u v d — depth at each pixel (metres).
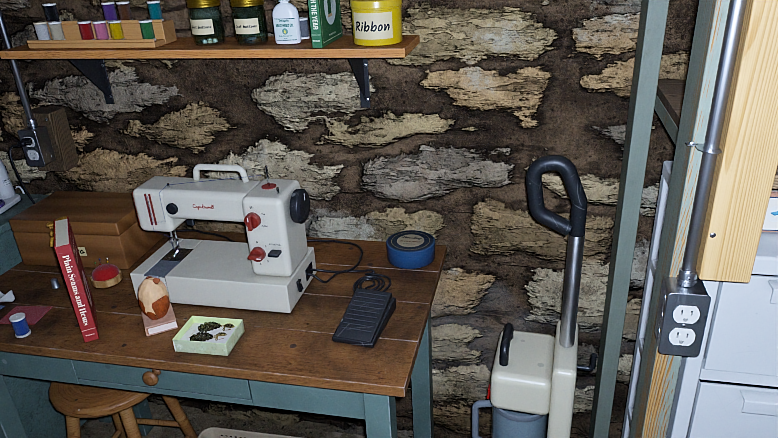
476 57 1.454
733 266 0.827
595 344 1.718
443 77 1.483
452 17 1.406
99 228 1.527
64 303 1.436
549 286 1.663
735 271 0.830
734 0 0.705
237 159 1.692
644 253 1.560
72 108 1.739
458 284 1.714
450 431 1.980
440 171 1.578
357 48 1.277
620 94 1.408
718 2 0.730
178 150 1.742
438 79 1.485
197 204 1.330
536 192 1.216
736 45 0.724
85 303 1.261
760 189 0.776
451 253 1.694
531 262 1.659
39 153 1.694
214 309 1.384
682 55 1.347
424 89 1.513
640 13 1.275
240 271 1.382
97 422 2.145
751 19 0.698
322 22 1.293
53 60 1.704
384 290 1.416
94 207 1.609
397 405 1.983
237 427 2.094
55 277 1.549
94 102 1.708
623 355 1.727
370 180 1.626
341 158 1.642
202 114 1.661
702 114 0.788
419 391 1.735
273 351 1.236
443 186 1.592
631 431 1.122
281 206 1.273
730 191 0.785
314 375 1.164
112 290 1.479
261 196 1.282
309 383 1.167
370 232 1.698
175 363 1.220
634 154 1.319
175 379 1.312
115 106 1.700
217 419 2.132
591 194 1.521
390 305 1.315
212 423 2.116
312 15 1.275
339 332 1.251
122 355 1.247
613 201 1.522
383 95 1.539
